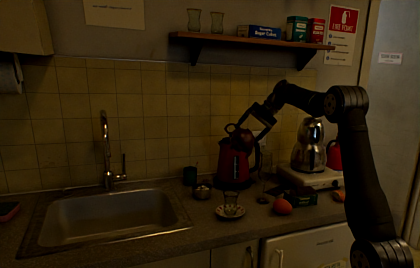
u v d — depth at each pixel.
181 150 1.538
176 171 1.558
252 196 1.403
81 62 1.253
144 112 1.412
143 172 1.488
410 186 2.699
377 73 2.841
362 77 1.901
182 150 1.540
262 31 1.403
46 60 1.204
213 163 1.634
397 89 2.688
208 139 1.583
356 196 0.805
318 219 1.260
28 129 1.242
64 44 1.220
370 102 2.939
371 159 0.828
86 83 1.281
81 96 1.287
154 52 1.367
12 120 1.214
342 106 0.838
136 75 1.354
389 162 2.831
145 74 1.369
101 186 1.400
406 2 2.537
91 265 0.907
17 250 0.949
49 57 1.205
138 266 1.017
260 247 1.221
